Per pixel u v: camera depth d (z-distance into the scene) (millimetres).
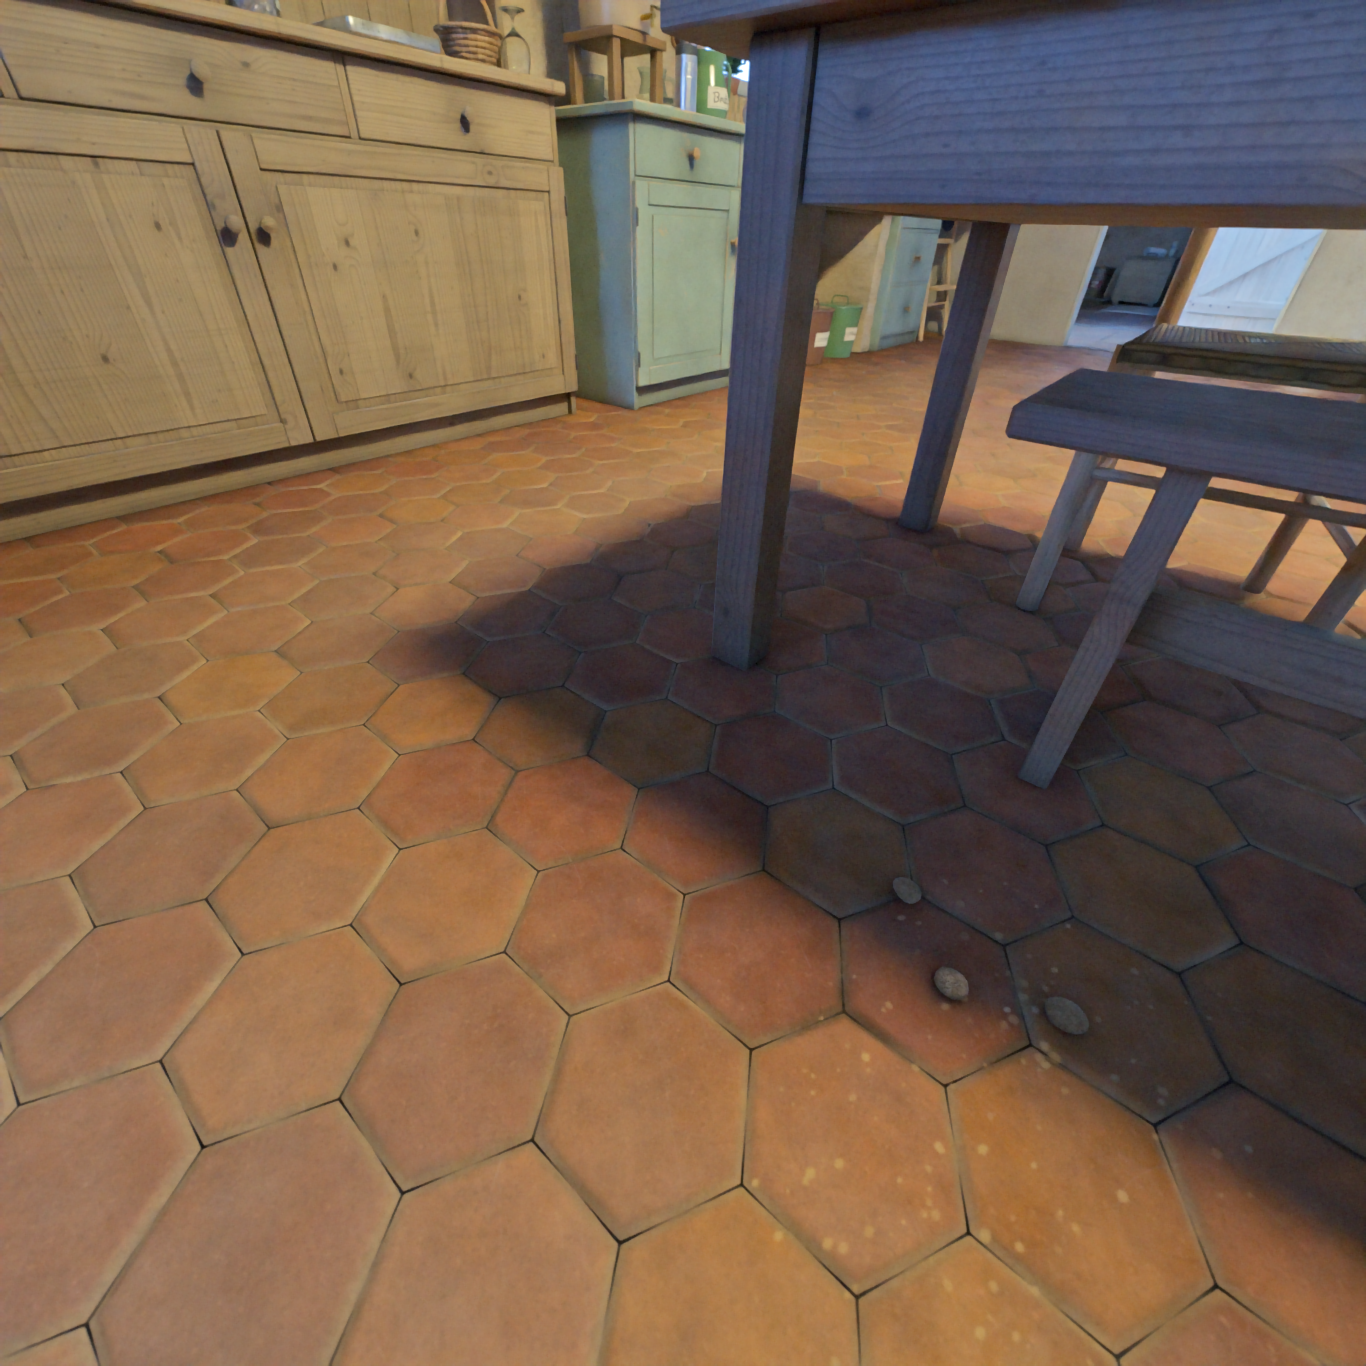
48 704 862
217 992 549
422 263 1649
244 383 1452
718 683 941
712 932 607
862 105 560
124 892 626
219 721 841
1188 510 562
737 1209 435
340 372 1599
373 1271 408
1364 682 613
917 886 646
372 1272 408
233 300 1381
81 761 773
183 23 1174
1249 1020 552
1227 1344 388
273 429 1531
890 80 540
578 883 649
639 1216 432
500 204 1747
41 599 1094
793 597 1170
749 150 627
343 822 707
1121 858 693
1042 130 493
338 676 932
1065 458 1970
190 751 792
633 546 1339
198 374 1381
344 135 1428
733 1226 428
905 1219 434
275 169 1346
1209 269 4467
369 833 695
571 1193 443
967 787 778
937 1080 516
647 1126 474
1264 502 897
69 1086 490
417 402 1780
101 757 780
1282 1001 567
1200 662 693
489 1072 502
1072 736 723
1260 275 4300
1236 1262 420
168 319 1308
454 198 1648
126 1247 413
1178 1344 388
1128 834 728
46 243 1140
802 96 577
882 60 537
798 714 887
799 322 709
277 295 1433
